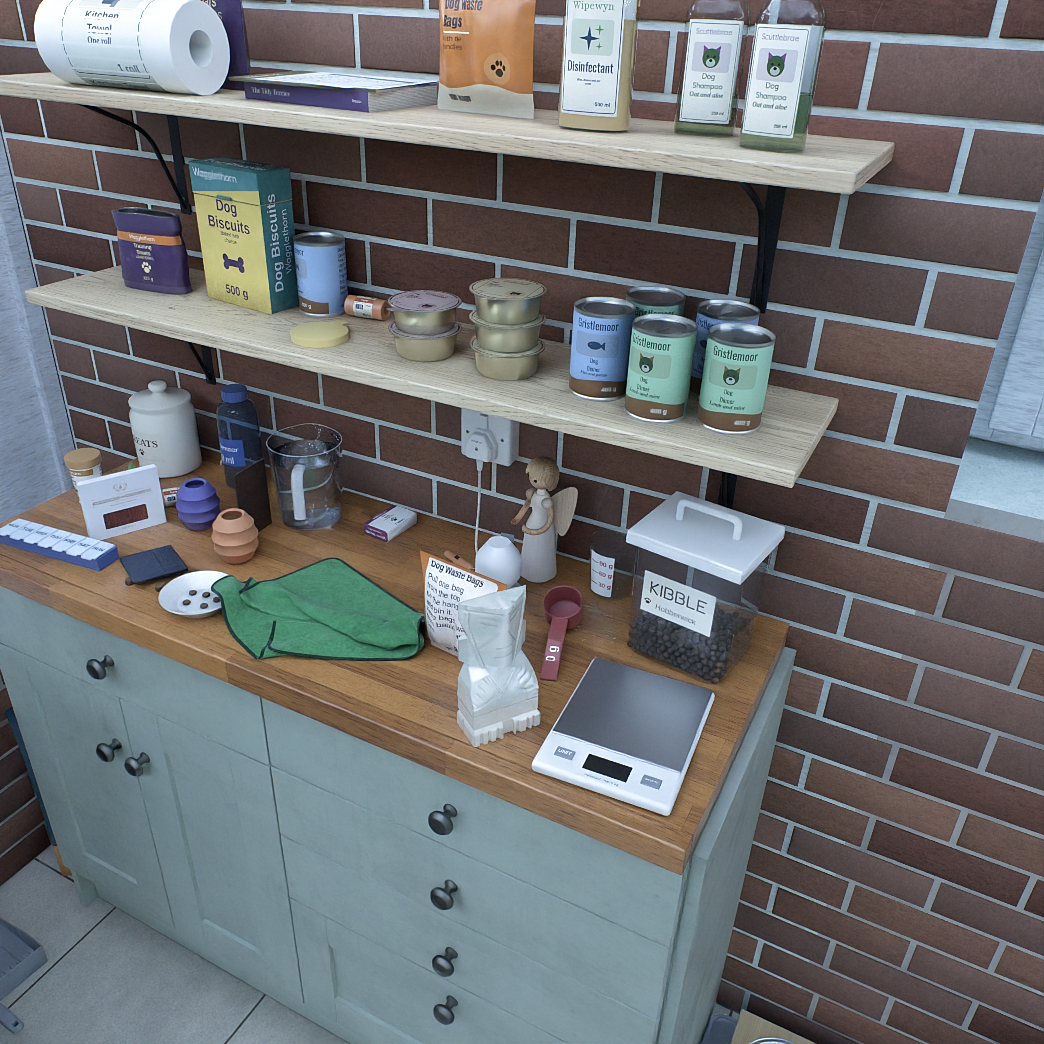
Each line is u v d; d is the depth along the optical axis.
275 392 1.603
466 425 1.398
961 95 0.953
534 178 1.209
